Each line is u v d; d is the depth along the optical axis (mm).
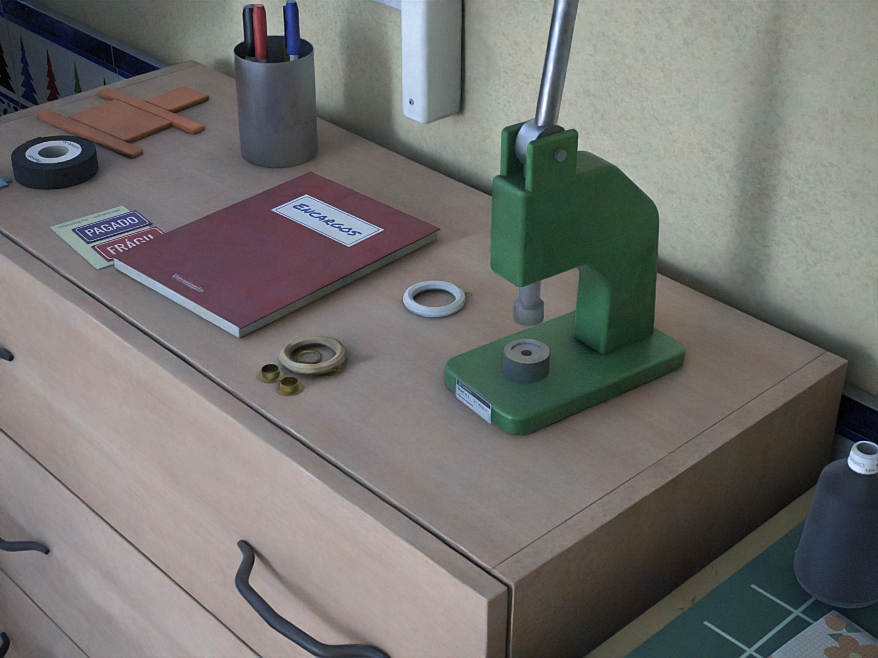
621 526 869
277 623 928
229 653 1098
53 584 1357
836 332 1048
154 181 1261
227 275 1089
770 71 1006
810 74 982
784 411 969
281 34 1436
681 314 1065
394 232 1152
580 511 863
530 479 890
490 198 1234
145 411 1049
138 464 1096
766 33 997
